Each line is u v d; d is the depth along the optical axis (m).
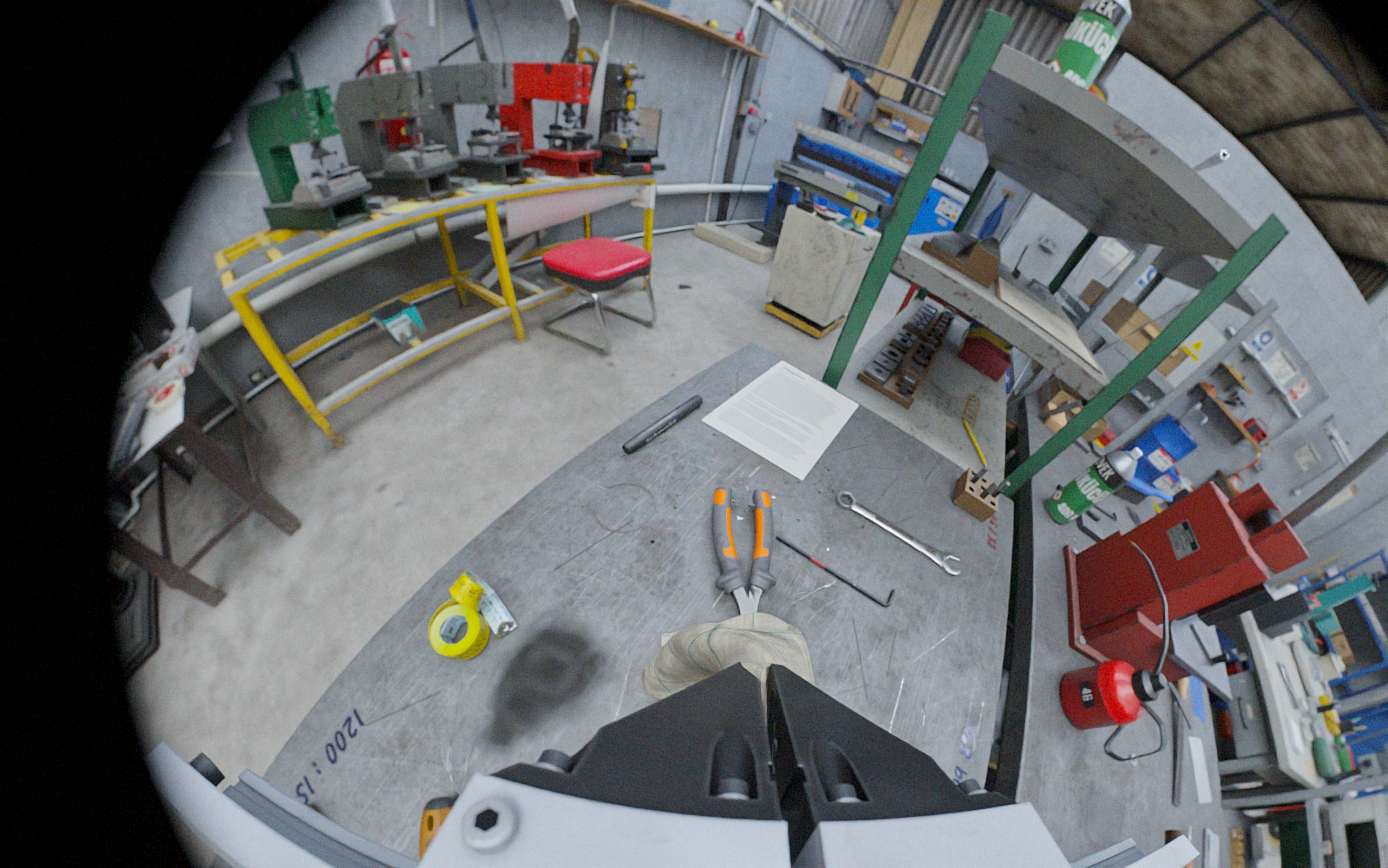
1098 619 0.452
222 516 0.489
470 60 0.712
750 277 2.725
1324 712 0.841
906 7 2.642
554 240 1.932
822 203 3.976
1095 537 0.654
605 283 1.332
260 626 0.478
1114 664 0.364
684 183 2.574
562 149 1.101
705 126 2.270
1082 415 0.481
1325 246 1.045
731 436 0.454
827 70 2.760
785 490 0.437
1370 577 1.577
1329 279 1.146
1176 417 2.442
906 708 0.335
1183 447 2.248
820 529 0.423
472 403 1.196
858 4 2.201
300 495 0.703
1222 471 2.486
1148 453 2.472
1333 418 1.613
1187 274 0.779
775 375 0.566
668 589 0.319
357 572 0.723
